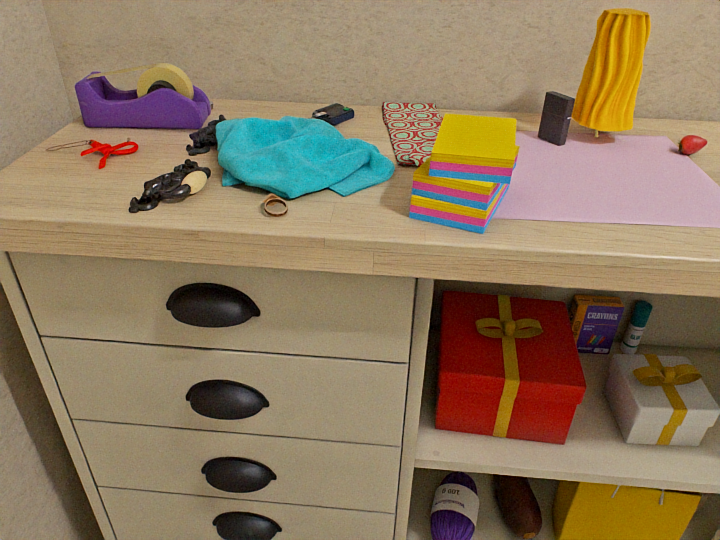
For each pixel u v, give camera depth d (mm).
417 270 529
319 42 797
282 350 654
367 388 674
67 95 874
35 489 858
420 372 680
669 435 799
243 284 607
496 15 757
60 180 604
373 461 747
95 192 583
